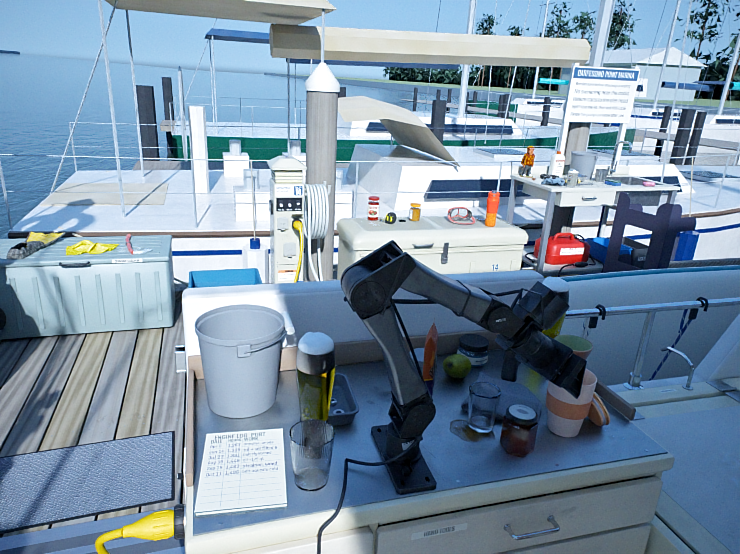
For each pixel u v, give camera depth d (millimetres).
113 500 2080
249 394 1141
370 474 1018
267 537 898
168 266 3319
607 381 2380
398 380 965
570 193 3812
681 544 1170
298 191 3570
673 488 1329
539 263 3950
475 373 1391
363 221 3847
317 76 3737
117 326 3338
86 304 3243
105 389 2784
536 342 1022
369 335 1418
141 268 3262
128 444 2384
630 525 1180
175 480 2200
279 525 901
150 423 2547
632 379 1790
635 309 1684
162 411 2630
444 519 1009
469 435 1145
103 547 1243
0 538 1903
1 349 3115
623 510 1142
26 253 3130
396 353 944
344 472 1009
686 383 1818
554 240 4165
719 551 1160
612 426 1207
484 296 961
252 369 1120
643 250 4231
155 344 3255
